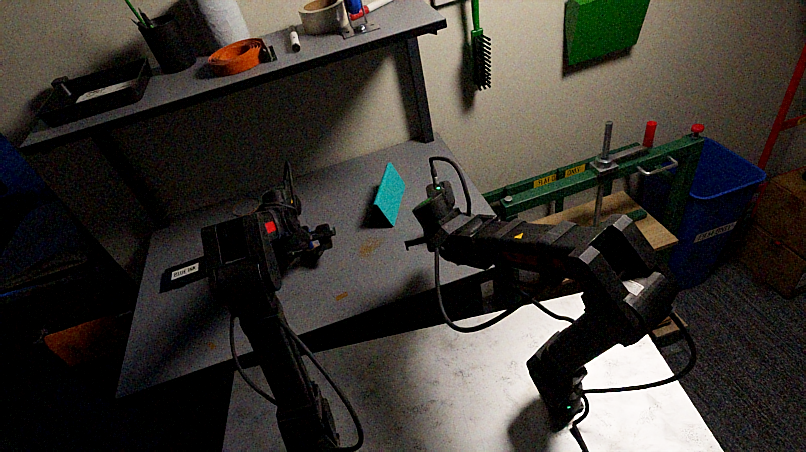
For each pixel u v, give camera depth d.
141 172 1.279
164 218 1.333
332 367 0.928
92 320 1.510
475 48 1.271
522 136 1.557
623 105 1.590
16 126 1.123
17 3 0.977
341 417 0.845
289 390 0.702
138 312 1.110
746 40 1.557
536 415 0.779
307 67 0.922
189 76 0.980
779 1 1.494
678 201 1.497
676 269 1.760
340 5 0.997
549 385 0.707
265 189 1.398
